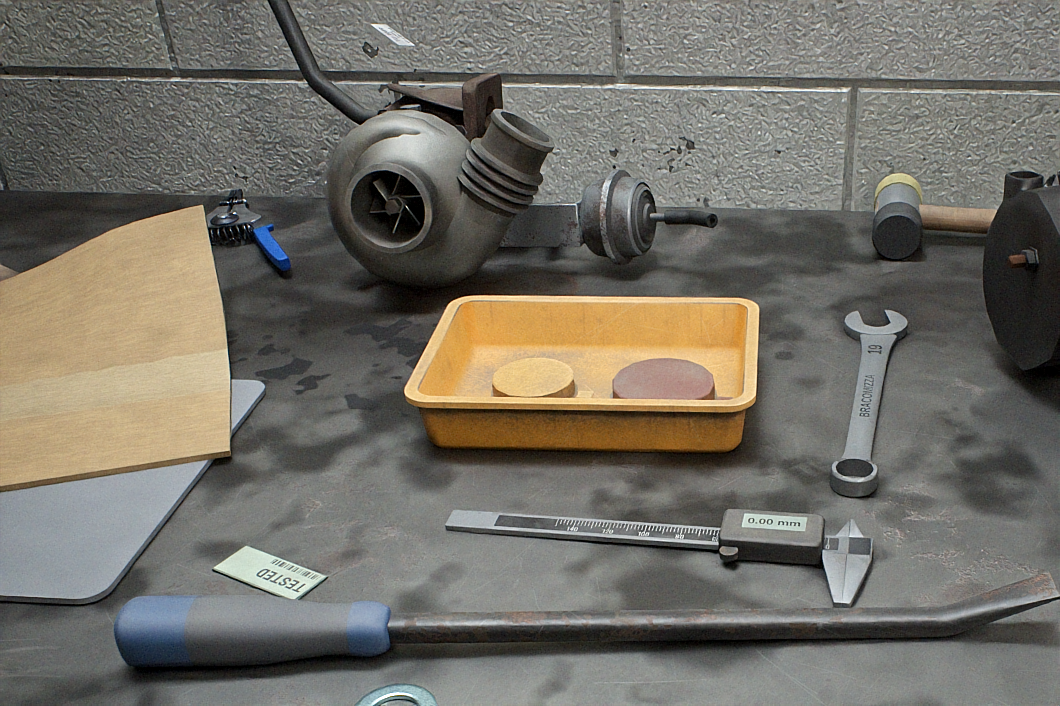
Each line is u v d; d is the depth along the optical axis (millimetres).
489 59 1062
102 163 1155
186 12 1066
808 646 603
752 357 767
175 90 1108
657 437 741
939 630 603
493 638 597
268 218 1086
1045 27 1000
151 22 1075
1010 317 802
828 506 703
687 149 1088
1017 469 732
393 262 929
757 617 599
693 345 849
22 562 662
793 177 1092
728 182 1101
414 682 586
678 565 659
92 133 1139
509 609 630
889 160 1075
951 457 744
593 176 1111
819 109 1056
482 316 848
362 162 901
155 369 823
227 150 1135
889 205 982
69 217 1095
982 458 743
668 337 848
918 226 969
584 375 828
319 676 590
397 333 892
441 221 911
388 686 579
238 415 789
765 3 1012
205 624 580
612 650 603
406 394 735
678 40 1036
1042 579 600
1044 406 793
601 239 949
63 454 743
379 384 831
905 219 967
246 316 921
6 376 821
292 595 640
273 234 1055
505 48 1055
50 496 715
